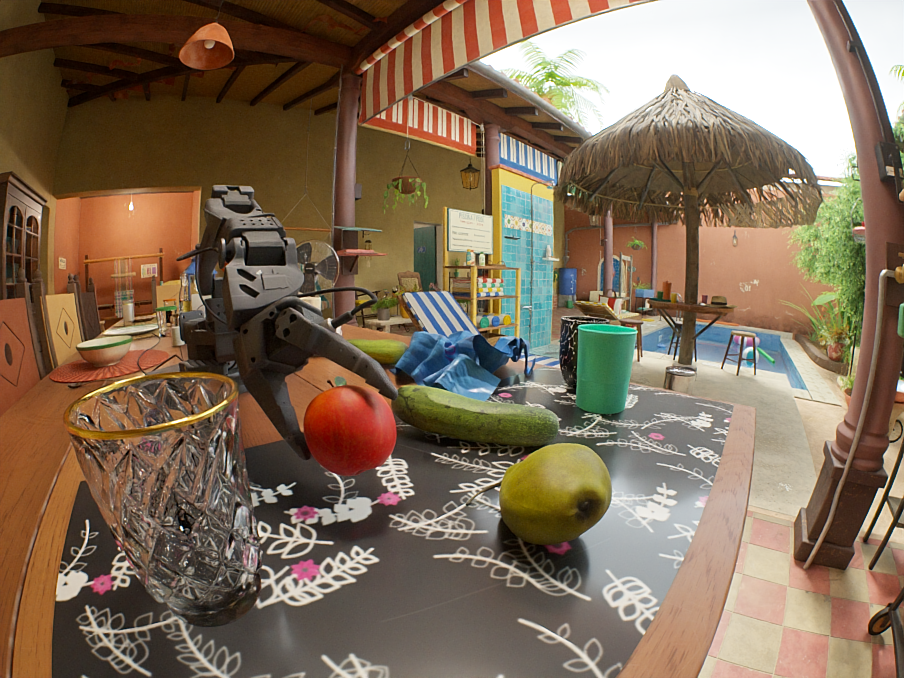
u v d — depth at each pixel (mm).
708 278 8247
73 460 220
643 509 215
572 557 179
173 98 3821
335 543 194
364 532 208
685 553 162
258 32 2010
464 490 260
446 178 7874
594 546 186
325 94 4430
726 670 451
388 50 2316
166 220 5731
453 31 1852
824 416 2106
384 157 6720
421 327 2882
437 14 1852
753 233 7012
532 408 324
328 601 147
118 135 3377
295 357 243
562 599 148
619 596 143
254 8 1987
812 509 762
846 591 443
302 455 218
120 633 86
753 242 7060
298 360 249
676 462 273
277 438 339
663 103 2420
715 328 7852
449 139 3823
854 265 2099
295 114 5326
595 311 5462
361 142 6318
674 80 2734
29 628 51
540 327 4786
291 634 122
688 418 367
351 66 2591
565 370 497
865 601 347
